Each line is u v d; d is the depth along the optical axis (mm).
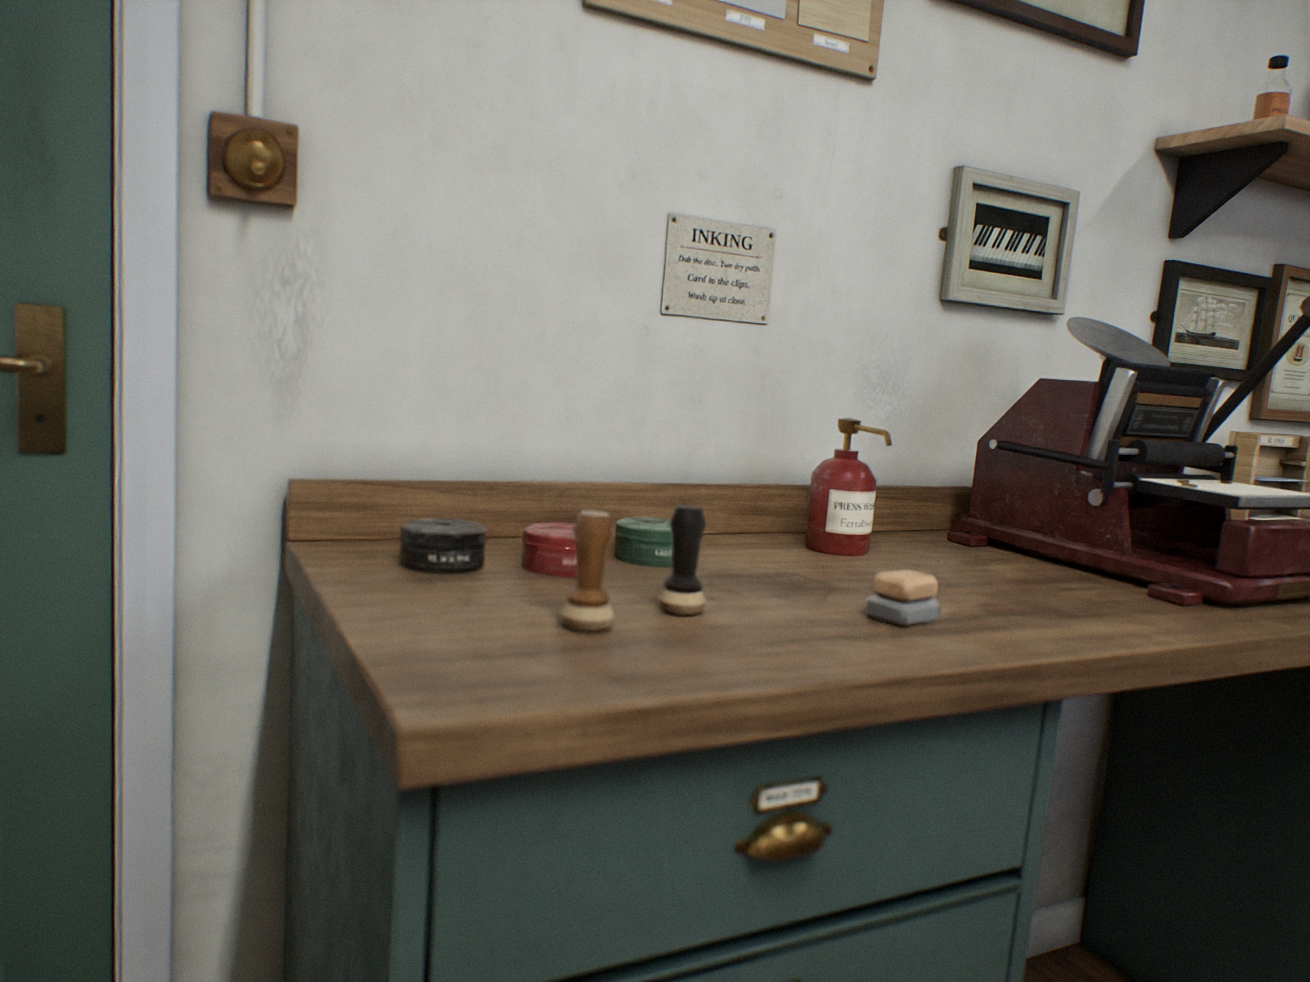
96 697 1046
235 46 1007
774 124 1314
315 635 946
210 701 1099
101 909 1083
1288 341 1294
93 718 1048
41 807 1039
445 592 910
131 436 1010
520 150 1161
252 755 1130
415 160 1107
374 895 687
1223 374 1816
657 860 721
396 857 627
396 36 1077
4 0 915
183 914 1122
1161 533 1412
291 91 1037
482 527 1023
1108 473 1233
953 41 1431
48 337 970
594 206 1215
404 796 621
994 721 867
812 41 1306
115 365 1003
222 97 1009
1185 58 1663
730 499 1336
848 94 1361
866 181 1399
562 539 1005
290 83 1036
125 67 957
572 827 683
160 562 1039
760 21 1265
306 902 992
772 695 708
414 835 629
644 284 1264
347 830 784
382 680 663
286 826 1161
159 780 1074
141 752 1061
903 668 784
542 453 1236
